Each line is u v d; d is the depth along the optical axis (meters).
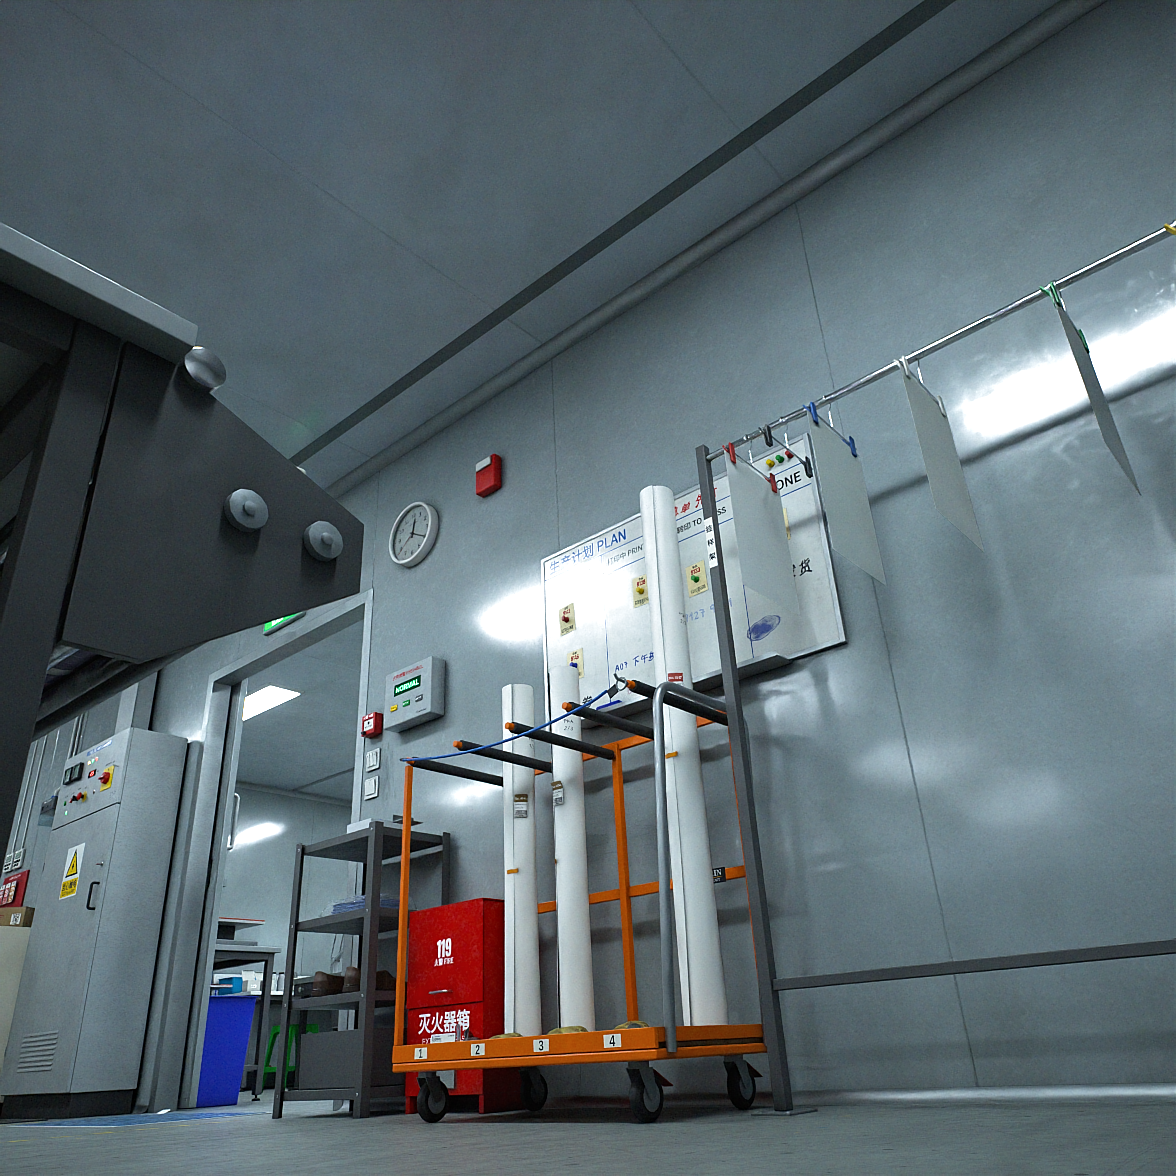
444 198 3.288
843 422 2.881
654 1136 1.702
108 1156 1.942
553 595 3.503
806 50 2.865
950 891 2.247
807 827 2.545
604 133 3.088
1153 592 2.153
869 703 2.536
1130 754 2.082
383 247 3.472
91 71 2.811
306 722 8.175
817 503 2.831
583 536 3.514
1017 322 2.593
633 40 2.809
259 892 9.521
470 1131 2.070
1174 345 2.292
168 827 4.882
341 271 3.566
